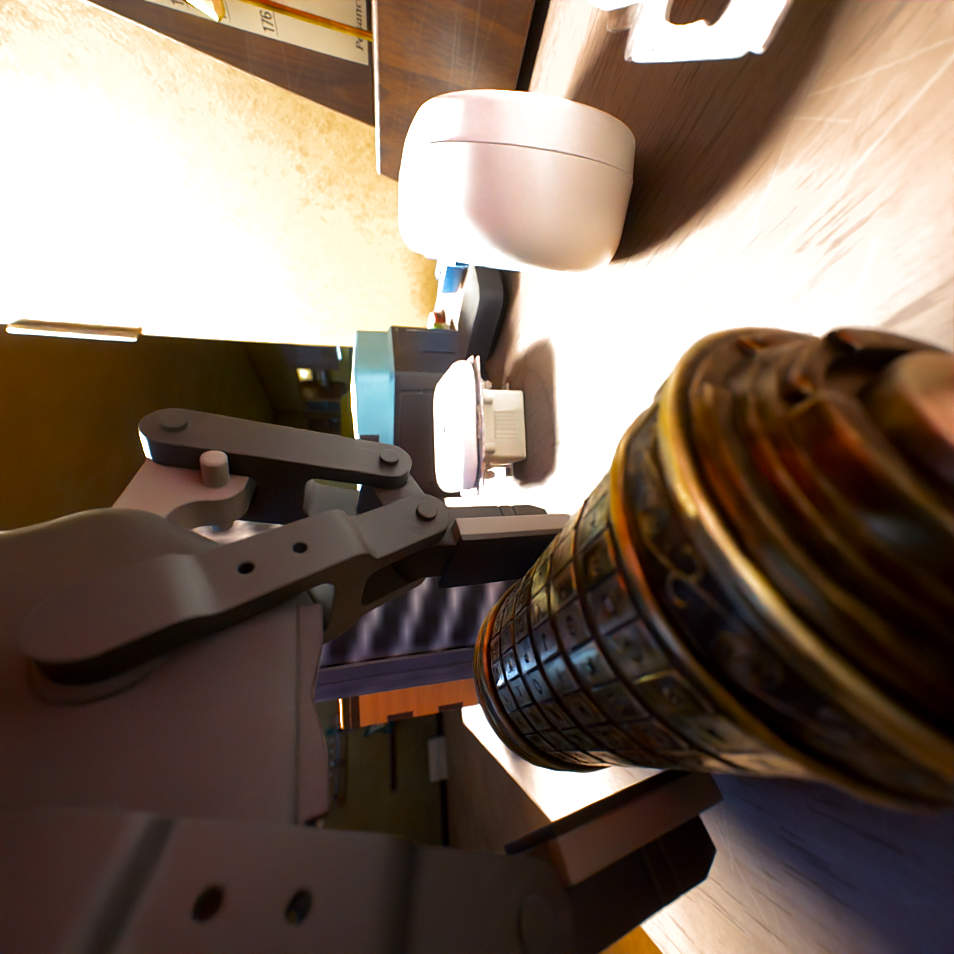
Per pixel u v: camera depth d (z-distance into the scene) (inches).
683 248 4.03
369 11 8.29
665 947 4.56
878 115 2.54
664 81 4.30
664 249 4.29
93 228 15.44
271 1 7.76
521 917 2.12
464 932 2.06
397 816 222.22
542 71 7.29
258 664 2.58
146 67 11.54
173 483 3.54
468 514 4.31
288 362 215.64
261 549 2.87
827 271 2.78
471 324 9.52
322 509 4.43
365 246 17.21
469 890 2.16
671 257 4.20
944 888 2.34
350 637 6.33
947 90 2.26
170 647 2.43
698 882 2.71
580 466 6.15
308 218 15.79
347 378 257.34
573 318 6.28
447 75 7.75
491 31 7.23
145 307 18.98
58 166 13.55
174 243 16.21
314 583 2.97
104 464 107.41
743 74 3.41
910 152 2.39
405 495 4.21
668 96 4.24
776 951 3.31
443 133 3.80
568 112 3.56
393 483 4.14
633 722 2.19
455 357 11.37
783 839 3.19
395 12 7.09
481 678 4.45
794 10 3.04
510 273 9.14
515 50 7.43
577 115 3.59
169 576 2.47
